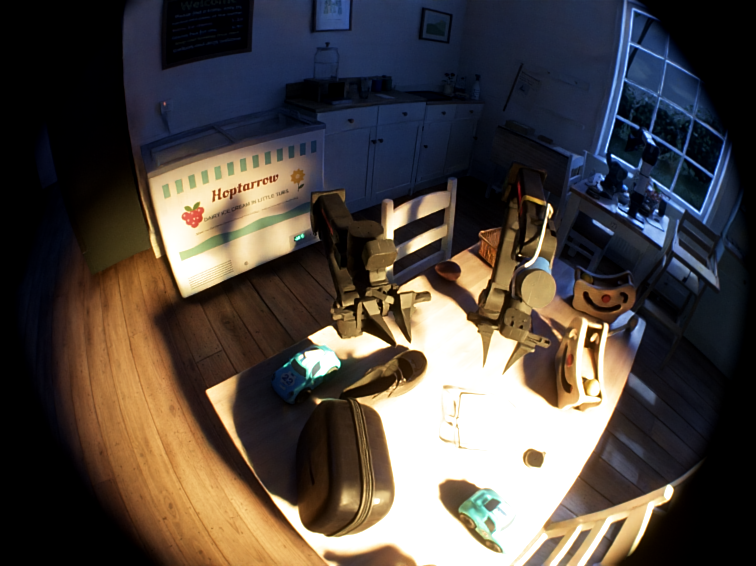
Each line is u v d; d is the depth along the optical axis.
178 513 0.920
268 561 0.859
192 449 1.175
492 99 2.967
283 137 1.688
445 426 0.664
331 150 2.202
